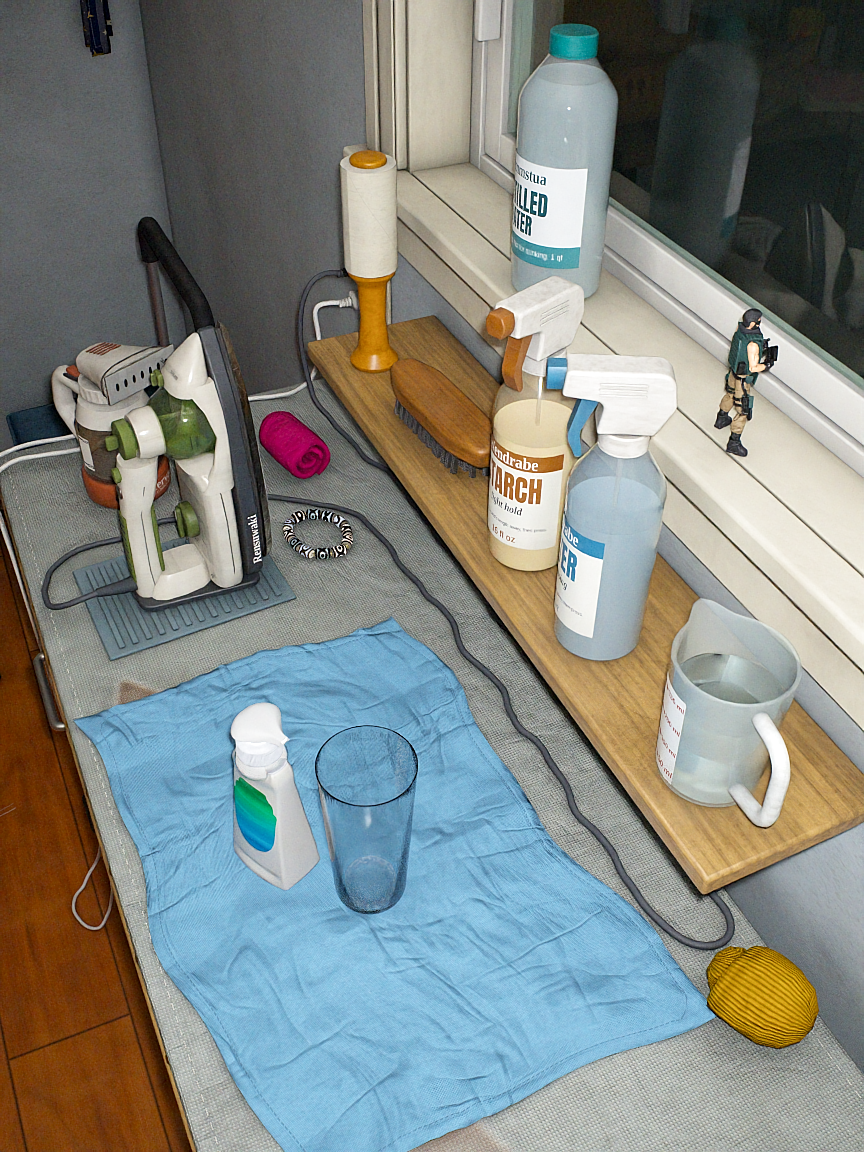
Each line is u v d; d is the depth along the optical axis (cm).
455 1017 84.3
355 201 102.2
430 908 91.3
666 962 87.7
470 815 98.2
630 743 78.2
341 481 134.5
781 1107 79.3
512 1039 83.0
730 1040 83.1
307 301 167.2
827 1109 79.2
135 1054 171.1
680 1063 81.8
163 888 92.4
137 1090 166.9
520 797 99.6
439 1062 81.6
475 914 90.6
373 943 88.8
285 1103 79.2
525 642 86.3
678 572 92.1
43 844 199.8
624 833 97.2
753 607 81.3
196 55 187.3
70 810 205.5
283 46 145.4
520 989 86.1
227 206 195.9
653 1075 81.1
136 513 110.0
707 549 84.8
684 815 73.6
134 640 113.4
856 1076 81.0
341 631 115.5
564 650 84.9
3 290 240.4
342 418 144.5
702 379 88.3
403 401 104.6
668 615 87.8
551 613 87.9
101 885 193.7
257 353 205.3
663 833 73.6
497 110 113.4
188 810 98.2
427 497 98.8
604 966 87.6
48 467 136.3
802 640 77.0
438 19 110.1
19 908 190.0
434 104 115.5
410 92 113.6
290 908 91.2
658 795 74.8
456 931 89.7
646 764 76.8
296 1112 78.7
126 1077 168.4
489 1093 79.7
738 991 80.6
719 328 90.2
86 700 108.1
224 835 96.5
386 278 107.8
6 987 179.0
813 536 73.9
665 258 94.2
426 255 118.2
